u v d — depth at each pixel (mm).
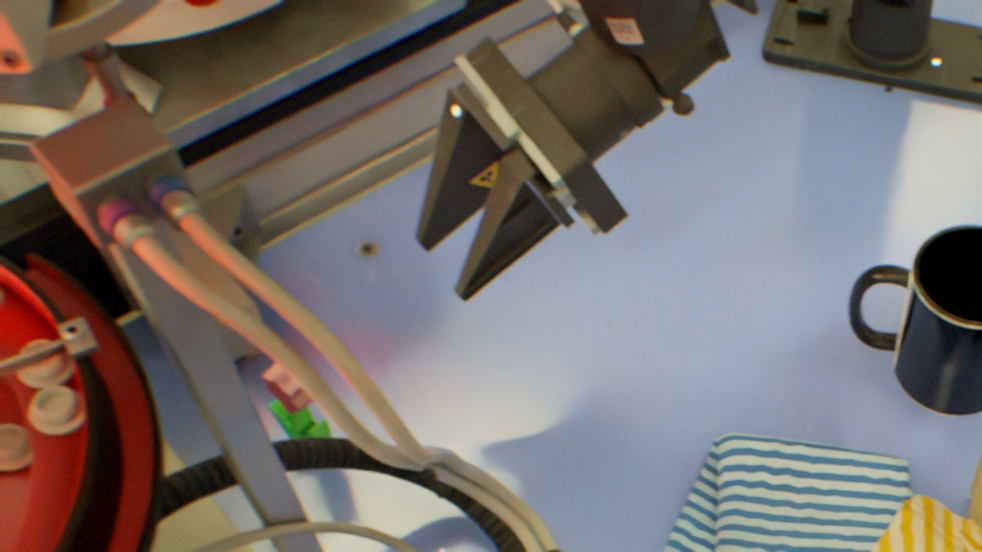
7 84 745
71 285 575
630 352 924
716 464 875
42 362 544
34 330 554
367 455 793
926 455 903
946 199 1014
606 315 937
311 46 836
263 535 694
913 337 877
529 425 890
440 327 922
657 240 973
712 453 877
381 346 910
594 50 739
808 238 985
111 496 525
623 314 939
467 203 803
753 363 928
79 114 762
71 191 486
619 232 974
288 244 945
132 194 503
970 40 1083
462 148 765
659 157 1011
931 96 1064
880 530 852
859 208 1003
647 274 957
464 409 892
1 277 559
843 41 1070
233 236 923
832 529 850
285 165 924
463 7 884
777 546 840
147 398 550
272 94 827
